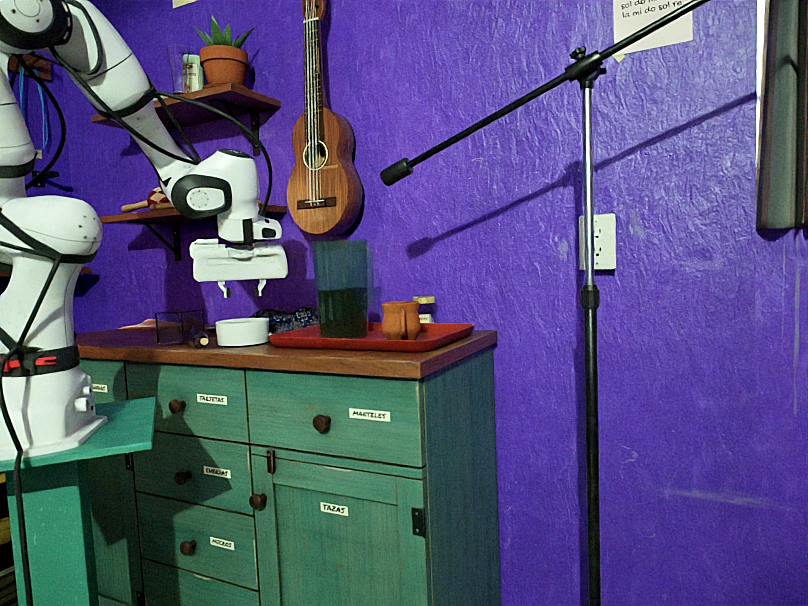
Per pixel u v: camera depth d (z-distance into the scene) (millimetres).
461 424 1197
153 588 1397
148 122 1095
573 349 1321
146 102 997
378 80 1484
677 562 1261
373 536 1098
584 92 937
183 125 1784
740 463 1188
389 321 1159
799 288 1114
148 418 1006
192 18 1749
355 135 1529
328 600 1163
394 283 1517
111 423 983
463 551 1207
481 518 1310
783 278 1124
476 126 1010
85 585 952
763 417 1162
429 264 1466
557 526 1377
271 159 1662
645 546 1289
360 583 1123
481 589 1309
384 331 1170
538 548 1404
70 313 952
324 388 1109
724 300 1174
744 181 1139
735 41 1124
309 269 1637
